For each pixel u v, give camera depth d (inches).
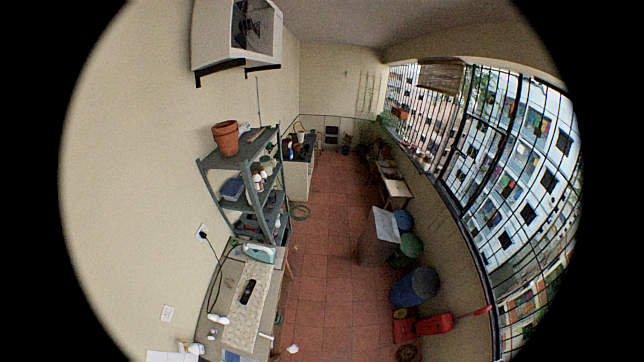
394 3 23.55
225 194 35.20
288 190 94.18
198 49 14.75
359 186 114.33
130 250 8.45
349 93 126.11
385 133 107.73
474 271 23.98
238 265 34.28
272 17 24.95
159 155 16.44
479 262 24.38
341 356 30.51
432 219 53.25
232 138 27.58
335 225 85.15
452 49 27.59
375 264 62.30
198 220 28.03
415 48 51.64
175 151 20.38
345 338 37.35
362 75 114.16
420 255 56.22
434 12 18.80
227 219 39.03
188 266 22.08
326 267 64.71
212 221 33.61
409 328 34.95
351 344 34.88
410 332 33.24
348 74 114.99
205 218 30.74
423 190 62.98
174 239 19.65
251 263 35.42
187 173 24.47
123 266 5.89
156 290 11.01
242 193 39.97
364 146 151.63
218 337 16.58
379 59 102.36
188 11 8.26
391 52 82.05
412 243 55.94
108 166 5.79
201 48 14.78
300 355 30.65
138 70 6.55
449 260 37.12
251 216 49.05
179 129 20.45
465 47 21.03
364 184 116.55
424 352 23.12
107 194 5.62
